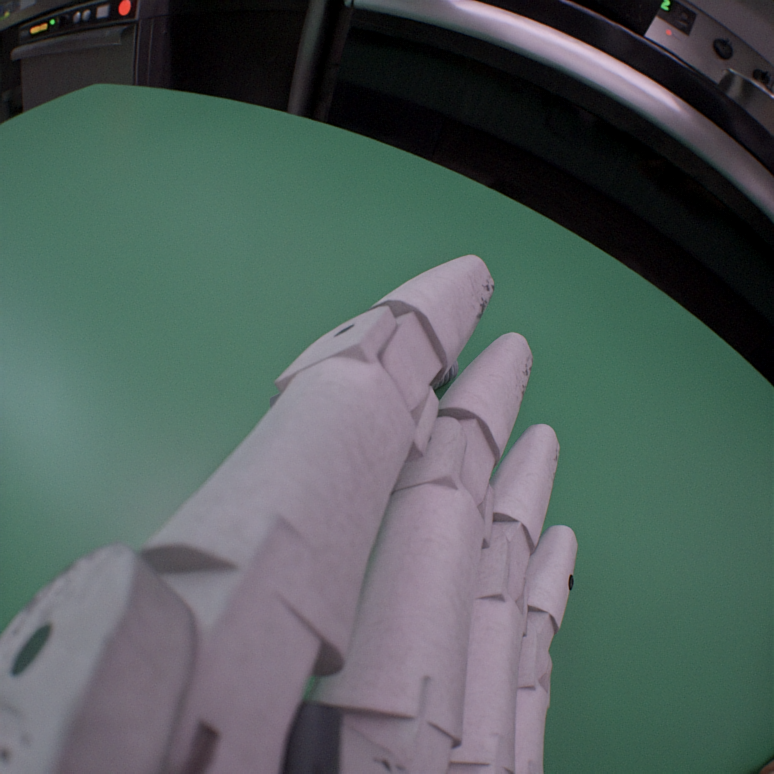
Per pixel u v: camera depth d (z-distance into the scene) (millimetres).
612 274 276
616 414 180
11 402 106
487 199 291
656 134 284
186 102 316
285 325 161
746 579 137
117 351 133
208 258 174
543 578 72
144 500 106
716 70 440
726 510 161
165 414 124
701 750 79
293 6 616
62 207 177
